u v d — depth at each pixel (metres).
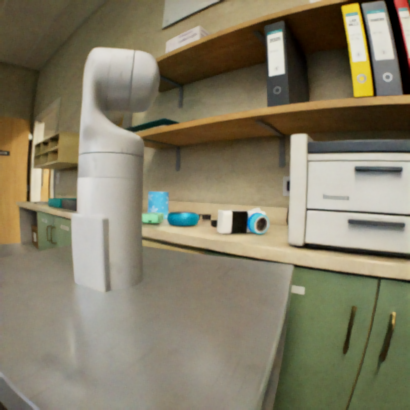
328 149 0.506
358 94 0.582
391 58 0.516
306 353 0.516
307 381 0.510
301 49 0.859
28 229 2.222
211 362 0.169
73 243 0.305
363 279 0.447
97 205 0.290
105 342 0.184
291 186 0.562
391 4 0.518
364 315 0.442
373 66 0.550
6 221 2.931
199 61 1.069
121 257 0.303
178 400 0.128
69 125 2.323
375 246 0.450
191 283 0.341
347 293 0.467
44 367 0.138
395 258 0.438
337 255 0.485
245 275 0.382
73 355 0.159
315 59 0.907
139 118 1.593
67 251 0.469
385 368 0.403
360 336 0.444
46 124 5.199
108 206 0.292
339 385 0.462
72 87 2.325
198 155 1.297
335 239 0.502
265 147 1.071
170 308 0.260
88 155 0.289
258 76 1.073
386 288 0.417
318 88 0.913
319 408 0.485
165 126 1.032
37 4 1.831
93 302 0.257
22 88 3.124
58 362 0.147
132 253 0.316
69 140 1.810
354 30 0.563
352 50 0.576
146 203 1.529
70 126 2.306
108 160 0.289
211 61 1.066
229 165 1.185
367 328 0.436
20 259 0.379
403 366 0.379
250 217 0.758
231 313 0.253
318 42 0.825
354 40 0.568
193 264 0.437
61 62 2.618
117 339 0.191
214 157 1.236
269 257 0.566
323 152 0.514
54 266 0.366
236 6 1.119
